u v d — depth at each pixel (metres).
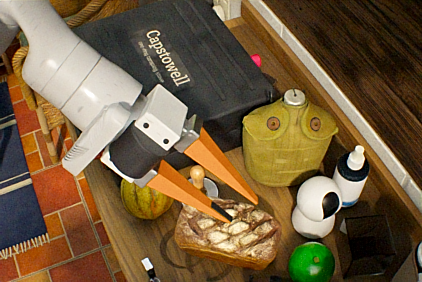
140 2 2.332
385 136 0.899
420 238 0.853
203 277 0.843
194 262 0.860
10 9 0.428
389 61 0.809
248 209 0.815
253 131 0.823
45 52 0.454
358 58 0.893
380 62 0.834
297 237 0.888
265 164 0.878
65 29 0.473
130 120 0.494
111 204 0.931
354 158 0.830
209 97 0.930
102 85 0.476
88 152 0.457
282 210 0.922
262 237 0.792
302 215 0.864
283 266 0.854
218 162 0.530
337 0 0.884
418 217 0.850
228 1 1.319
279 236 0.799
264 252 0.781
